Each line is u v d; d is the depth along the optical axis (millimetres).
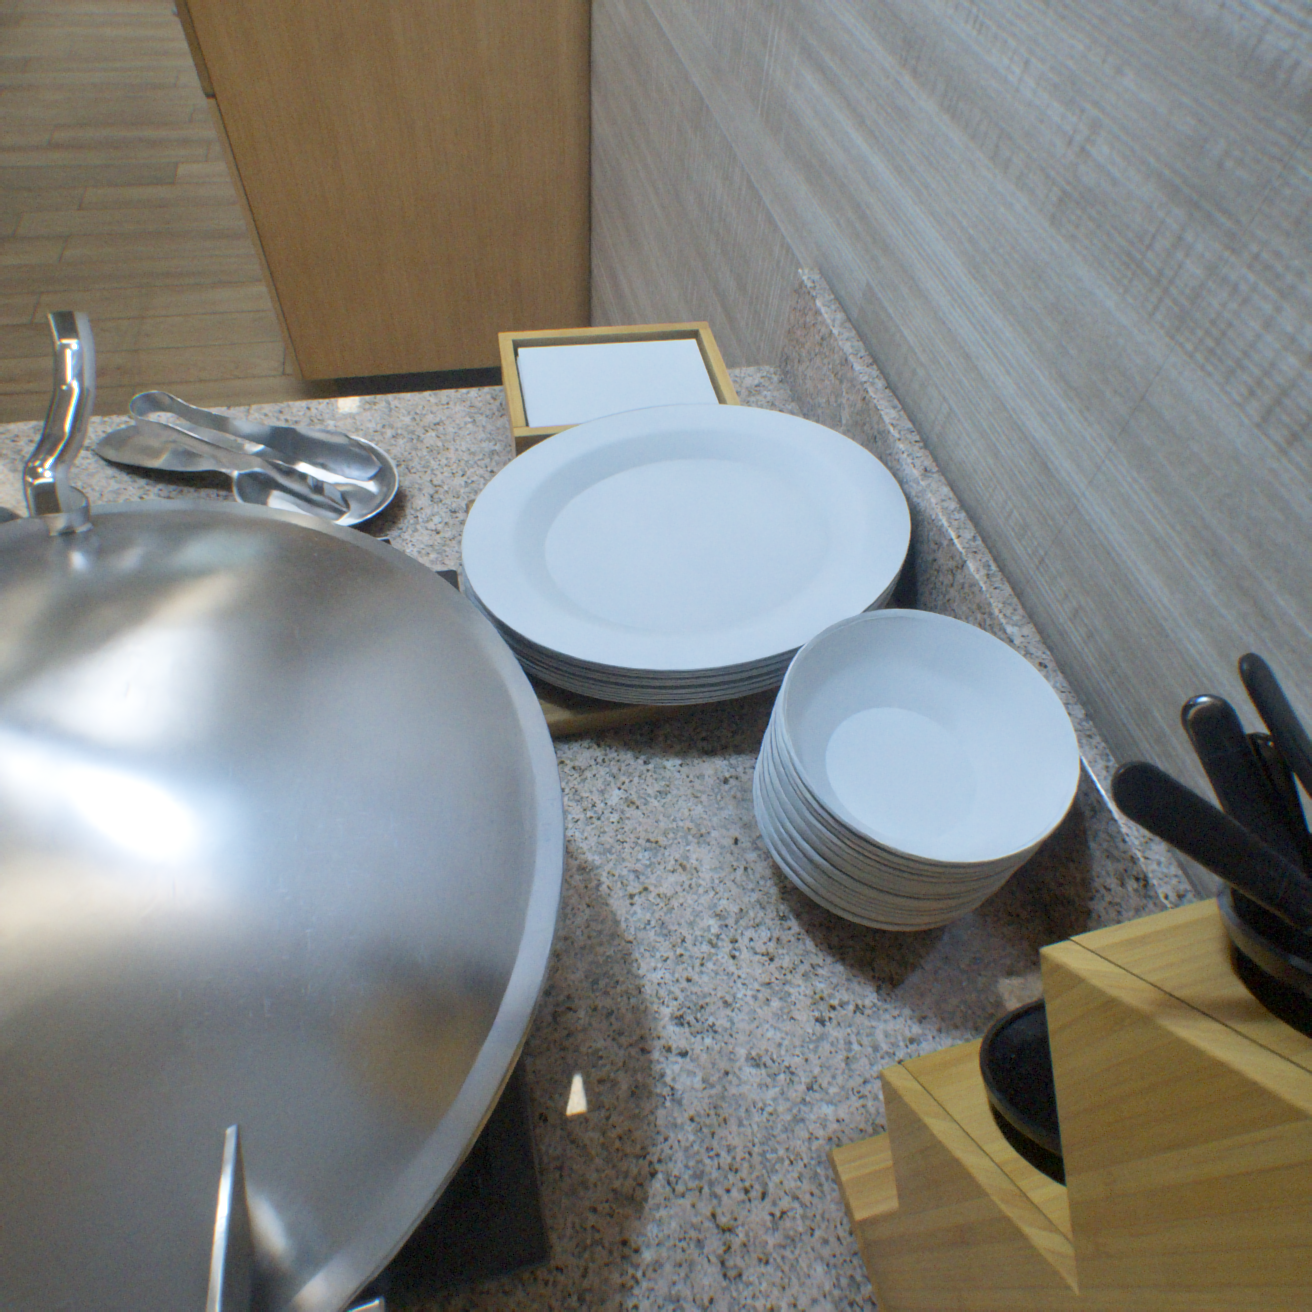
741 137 907
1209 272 371
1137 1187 200
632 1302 393
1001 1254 271
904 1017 477
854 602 555
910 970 493
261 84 1569
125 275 2448
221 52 1519
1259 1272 169
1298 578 349
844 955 496
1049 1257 245
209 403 2139
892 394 656
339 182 1728
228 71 1543
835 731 481
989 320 528
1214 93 357
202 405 2132
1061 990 216
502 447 740
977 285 536
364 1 1505
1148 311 406
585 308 2065
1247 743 205
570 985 476
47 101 3065
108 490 679
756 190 885
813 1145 436
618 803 544
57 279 2414
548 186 1821
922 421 623
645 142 1316
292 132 1640
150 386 2163
